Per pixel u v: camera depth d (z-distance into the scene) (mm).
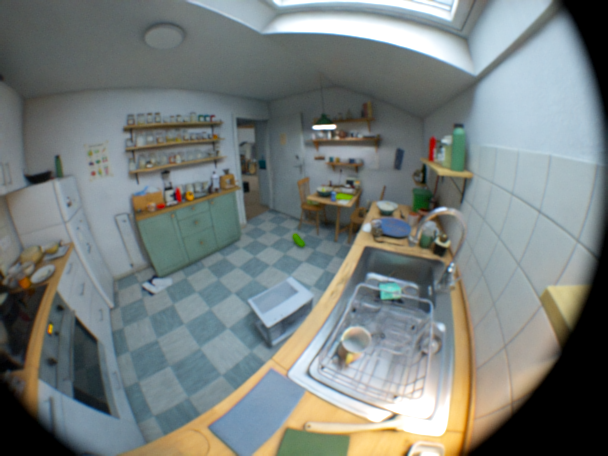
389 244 757
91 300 625
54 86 613
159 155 1841
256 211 3655
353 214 2139
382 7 430
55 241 535
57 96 736
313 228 2730
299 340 358
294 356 305
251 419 120
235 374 631
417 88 840
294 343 350
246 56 1366
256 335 979
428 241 604
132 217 1482
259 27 948
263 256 2093
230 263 1957
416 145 1696
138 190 1655
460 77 381
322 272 1684
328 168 2703
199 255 1921
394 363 200
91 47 541
